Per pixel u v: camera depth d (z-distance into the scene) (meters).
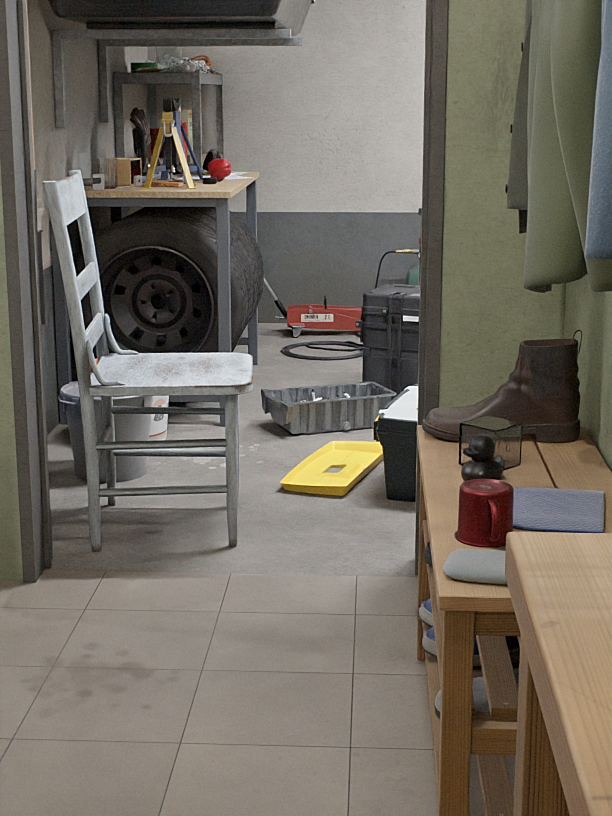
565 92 1.858
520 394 2.437
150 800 2.122
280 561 3.202
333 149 6.287
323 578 3.089
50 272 4.392
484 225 2.821
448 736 1.757
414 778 2.189
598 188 1.687
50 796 2.134
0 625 2.819
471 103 2.763
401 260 6.394
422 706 2.445
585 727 0.542
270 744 2.303
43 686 2.529
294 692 2.503
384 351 4.838
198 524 3.476
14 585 3.048
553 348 2.395
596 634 0.635
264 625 2.817
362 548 3.292
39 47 4.216
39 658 2.654
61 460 4.083
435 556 1.844
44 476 3.101
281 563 3.188
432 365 2.892
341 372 5.360
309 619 2.849
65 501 3.673
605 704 0.563
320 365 5.497
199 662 2.635
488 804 1.863
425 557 2.283
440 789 1.777
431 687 2.229
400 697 2.482
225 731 2.350
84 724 2.377
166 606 2.922
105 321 3.514
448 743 1.760
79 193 3.395
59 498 3.700
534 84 2.111
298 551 3.271
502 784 1.917
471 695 1.742
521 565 0.728
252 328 5.466
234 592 3.004
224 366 3.384
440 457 2.343
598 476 2.226
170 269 4.628
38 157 4.219
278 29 4.320
